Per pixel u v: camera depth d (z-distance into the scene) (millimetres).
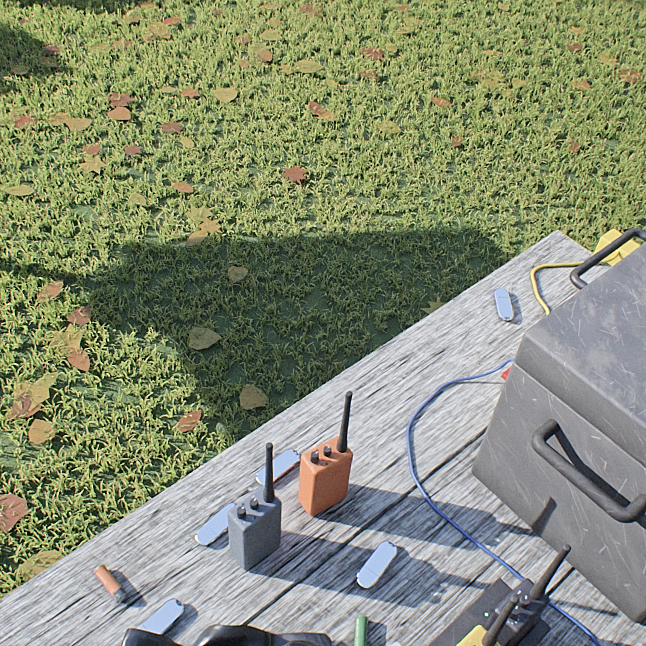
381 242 2454
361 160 2693
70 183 2560
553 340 816
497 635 749
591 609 924
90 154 2656
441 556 957
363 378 1134
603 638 902
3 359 2064
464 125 2918
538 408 862
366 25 3384
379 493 1010
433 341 1190
